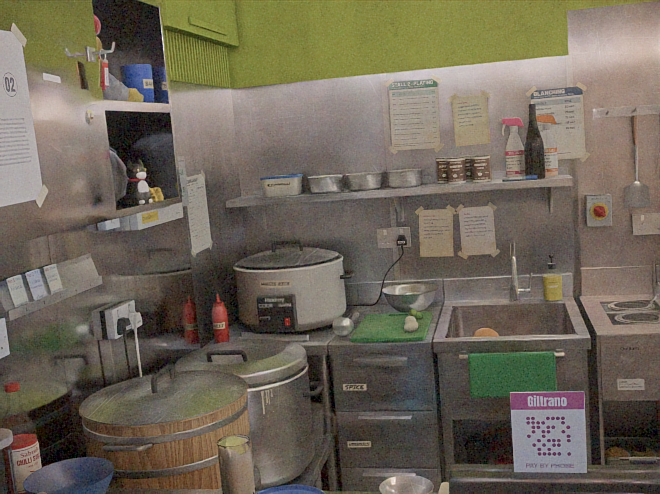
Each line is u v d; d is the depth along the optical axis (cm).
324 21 349.8
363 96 351.1
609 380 284.5
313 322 315.5
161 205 203.3
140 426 190.5
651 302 317.5
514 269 320.5
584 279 342.0
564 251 343.5
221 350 254.9
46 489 178.6
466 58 340.0
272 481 253.9
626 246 338.0
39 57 148.9
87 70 166.3
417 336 293.0
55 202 151.7
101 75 167.0
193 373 221.4
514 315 339.8
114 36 212.2
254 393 248.6
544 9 330.8
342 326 303.4
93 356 228.3
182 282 294.0
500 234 347.9
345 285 363.6
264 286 313.1
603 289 341.0
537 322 338.2
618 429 348.5
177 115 300.5
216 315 310.8
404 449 299.7
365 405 300.3
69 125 158.1
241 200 342.3
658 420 339.5
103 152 171.2
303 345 299.8
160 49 210.1
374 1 344.2
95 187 167.0
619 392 284.4
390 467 303.0
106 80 167.9
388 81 347.6
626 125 330.9
